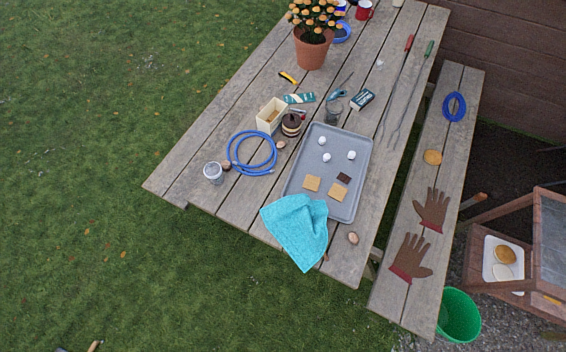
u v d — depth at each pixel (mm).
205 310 1474
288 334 1422
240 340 1408
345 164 1065
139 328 1431
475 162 1945
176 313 1466
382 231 1694
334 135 1133
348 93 1253
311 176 1031
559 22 1469
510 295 1308
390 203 1786
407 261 1181
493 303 1502
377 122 1172
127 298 1499
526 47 1637
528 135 2065
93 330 1426
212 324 1442
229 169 1036
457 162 1436
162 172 1392
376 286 1137
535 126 2015
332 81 1292
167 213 1740
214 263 1593
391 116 1189
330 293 1520
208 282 1543
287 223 946
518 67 1746
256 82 1708
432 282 1146
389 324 1448
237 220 955
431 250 1211
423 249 1204
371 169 1059
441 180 1383
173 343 1400
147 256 1609
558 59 1610
